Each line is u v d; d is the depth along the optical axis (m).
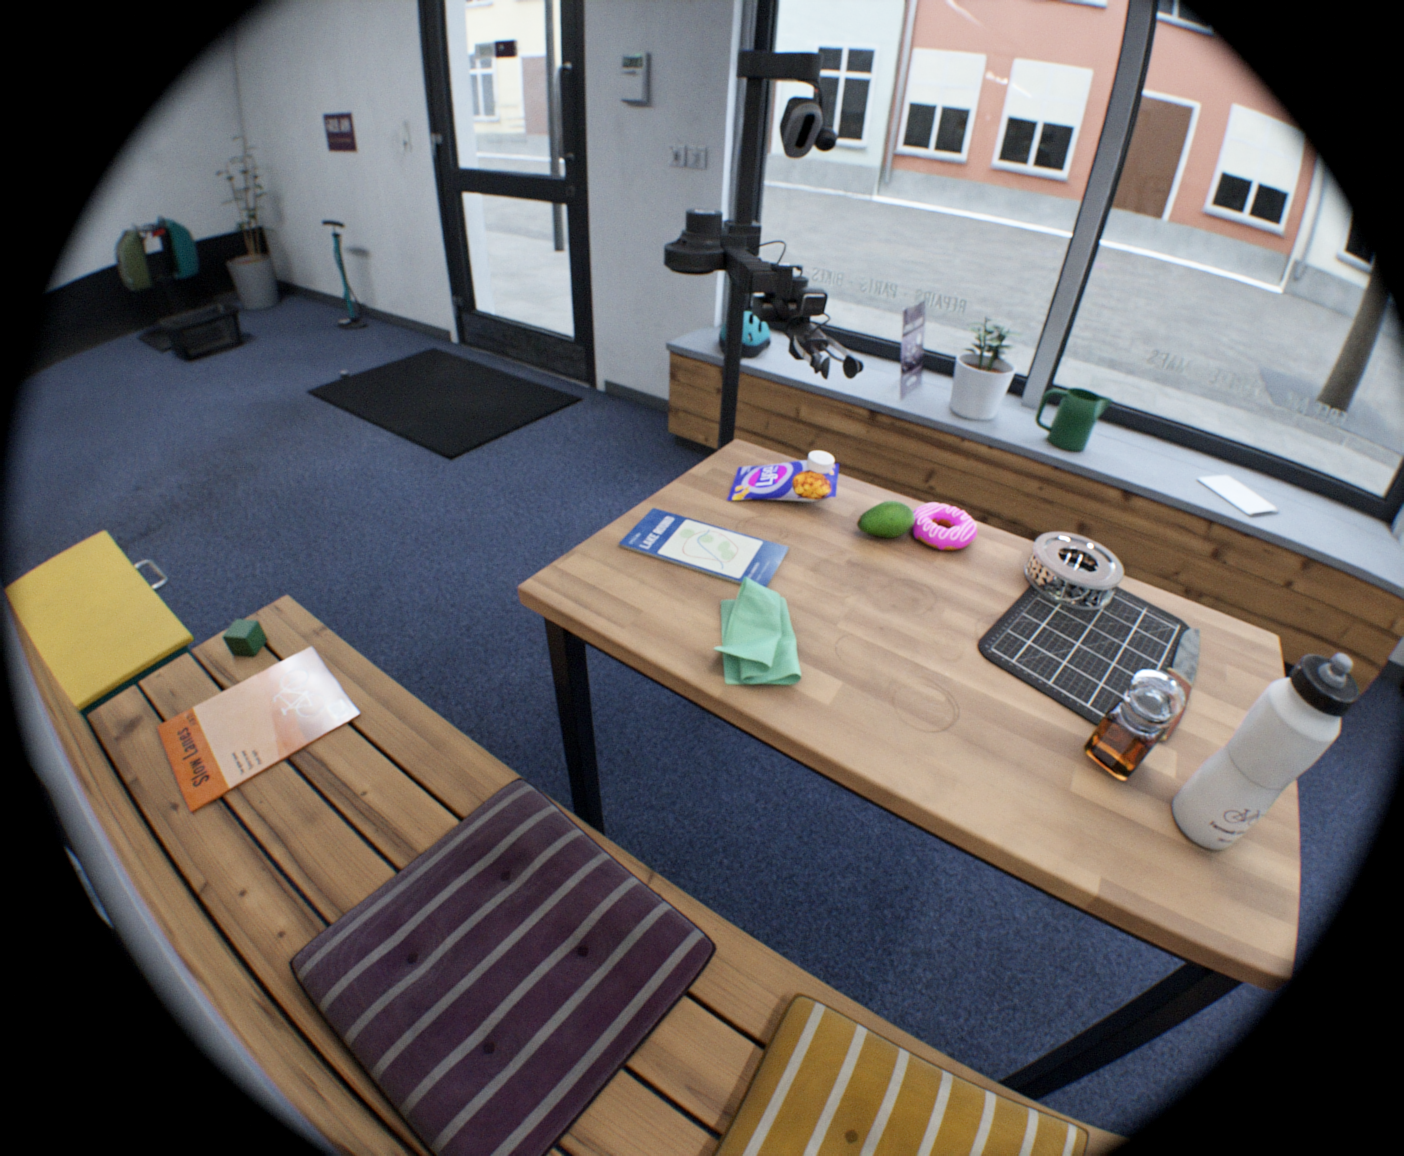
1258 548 1.653
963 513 0.983
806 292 1.150
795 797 1.417
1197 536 1.741
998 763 0.649
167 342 3.575
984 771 0.641
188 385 3.084
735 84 2.138
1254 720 0.507
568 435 2.785
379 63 2.925
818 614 0.824
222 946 0.645
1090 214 1.774
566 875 0.761
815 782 1.452
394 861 0.801
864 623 0.815
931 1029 1.036
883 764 0.643
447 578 1.956
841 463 2.309
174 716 0.944
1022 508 2.013
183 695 0.980
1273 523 1.640
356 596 1.861
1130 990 1.079
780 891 1.241
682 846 1.308
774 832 1.345
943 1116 0.564
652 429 2.883
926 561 0.933
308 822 0.830
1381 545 1.597
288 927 0.711
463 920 0.703
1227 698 0.734
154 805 0.813
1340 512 1.737
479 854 0.773
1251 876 0.540
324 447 2.589
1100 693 0.731
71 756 0.574
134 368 3.285
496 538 2.140
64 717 0.696
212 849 0.777
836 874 1.275
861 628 0.807
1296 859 0.550
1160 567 1.846
